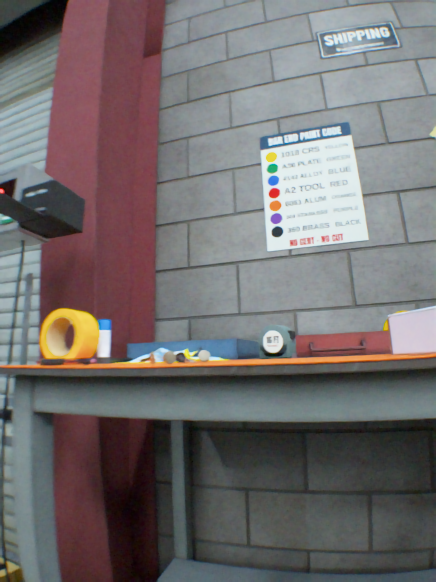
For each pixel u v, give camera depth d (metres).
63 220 0.684
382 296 1.051
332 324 1.079
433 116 1.112
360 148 1.172
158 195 1.373
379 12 1.261
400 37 1.210
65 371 0.434
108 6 1.054
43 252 0.987
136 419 1.186
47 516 0.475
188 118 1.413
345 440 0.998
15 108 1.736
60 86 1.059
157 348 0.801
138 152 1.430
